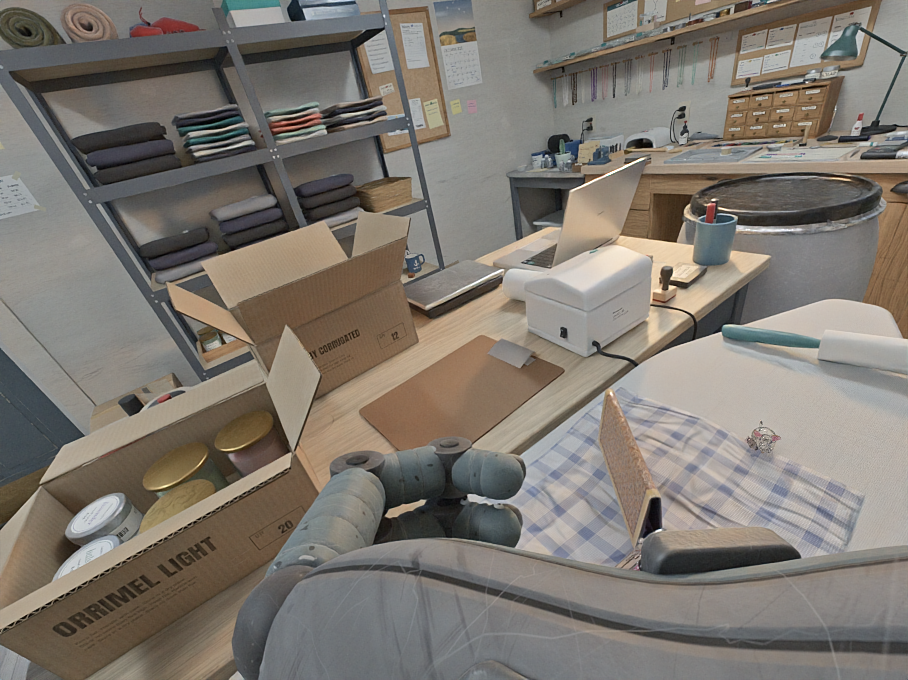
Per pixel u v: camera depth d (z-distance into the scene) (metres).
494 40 2.513
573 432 0.577
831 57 1.556
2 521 1.956
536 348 0.784
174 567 0.429
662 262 1.001
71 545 0.505
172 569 0.428
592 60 2.569
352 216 1.972
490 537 0.092
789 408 0.539
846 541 0.388
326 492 0.081
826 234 0.961
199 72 1.763
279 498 0.471
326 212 1.894
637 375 0.657
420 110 2.381
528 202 3.135
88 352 1.870
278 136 1.708
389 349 0.853
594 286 0.668
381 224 0.884
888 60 1.606
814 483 0.443
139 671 0.416
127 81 1.644
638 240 1.158
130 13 1.585
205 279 1.663
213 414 0.593
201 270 1.686
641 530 0.399
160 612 0.439
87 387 1.912
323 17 1.631
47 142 1.279
